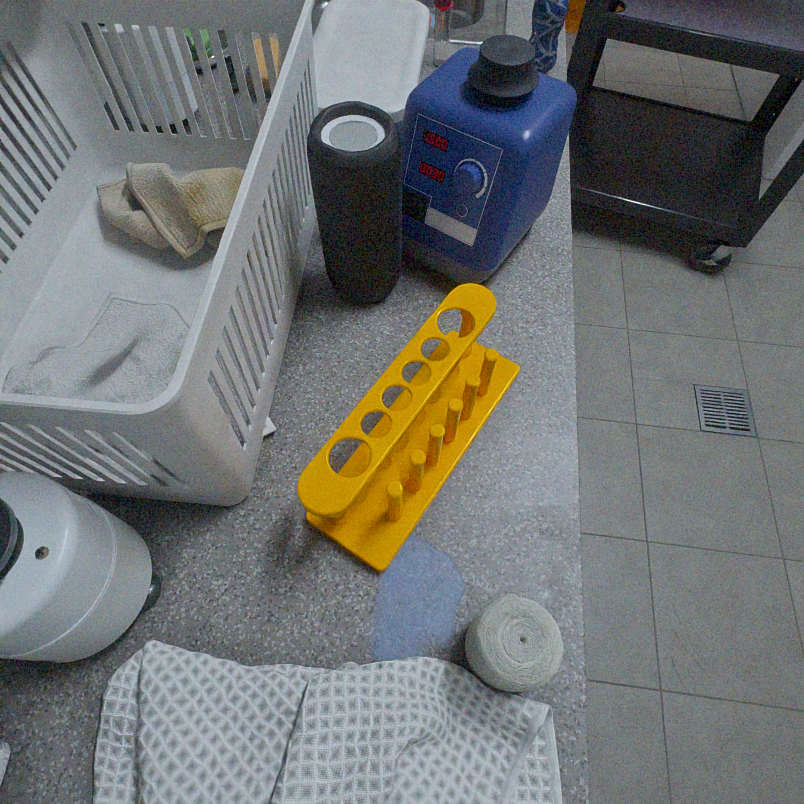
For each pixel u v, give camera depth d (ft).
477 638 1.128
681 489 4.647
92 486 1.414
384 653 1.308
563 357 1.728
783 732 3.782
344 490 1.214
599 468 4.737
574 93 1.558
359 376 1.689
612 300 5.654
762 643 4.059
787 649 4.040
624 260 5.928
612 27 4.255
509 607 1.133
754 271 5.859
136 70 1.965
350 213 1.458
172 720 1.147
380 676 1.186
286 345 1.745
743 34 4.112
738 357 5.313
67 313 1.794
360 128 1.406
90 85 1.882
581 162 5.747
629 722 3.806
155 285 1.854
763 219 5.066
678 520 4.515
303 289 1.859
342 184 1.378
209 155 2.075
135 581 1.246
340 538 1.401
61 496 1.061
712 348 5.364
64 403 0.893
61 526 1.026
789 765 3.688
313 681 1.173
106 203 1.941
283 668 1.250
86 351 1.627
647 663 3.989
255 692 1.190
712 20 4.207
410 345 1.407
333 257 1.641
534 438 1.589
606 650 4.030
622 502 4.588
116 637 1.255
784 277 5.820
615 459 4.780
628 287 5.741
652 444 4.852
